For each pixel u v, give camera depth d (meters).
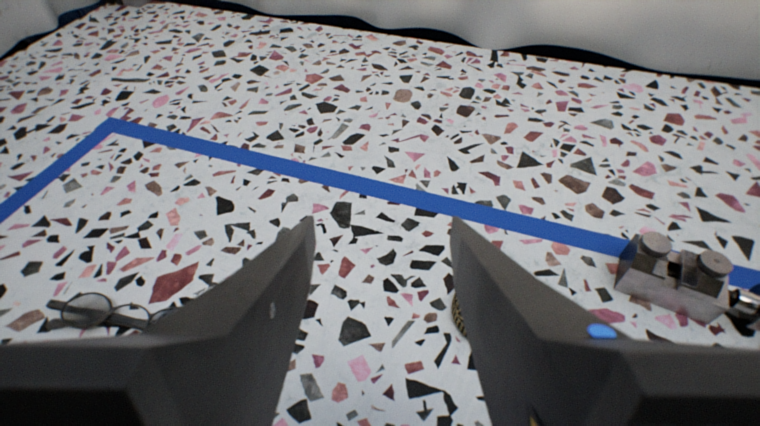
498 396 0.092
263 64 0.494
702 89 0.443
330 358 0.257
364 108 0.431
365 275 0.297
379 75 0.473
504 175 0.361
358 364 0.254
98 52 0.520
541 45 0.618
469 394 0.242
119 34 0.552
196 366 0.063
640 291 0.275
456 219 0.122
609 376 0.053
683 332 0.264
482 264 0.096
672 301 0.268
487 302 0.095
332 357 0.258
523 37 0.503
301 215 0.335
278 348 0.098
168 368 0.057
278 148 0.391
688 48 0.445
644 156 0.374
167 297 0.288
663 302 0.272
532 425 0.076
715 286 0.250
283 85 0.463
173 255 0.311
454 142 0.392
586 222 0.325
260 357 0.088
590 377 0.058
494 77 0.466
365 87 0.457
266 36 0.540
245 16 0.581
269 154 0.386
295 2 0.569
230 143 0.397
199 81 0.471
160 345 0.054
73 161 0.383
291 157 0.382
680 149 0.380
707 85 0.447
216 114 0.429
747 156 0.372
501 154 0.380
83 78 0.480
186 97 0.450
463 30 0.520
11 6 0.526
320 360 0.256
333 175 0.365
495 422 0.095
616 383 0.052
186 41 0.535
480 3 0.480
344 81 0.466
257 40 0.534
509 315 0.083
